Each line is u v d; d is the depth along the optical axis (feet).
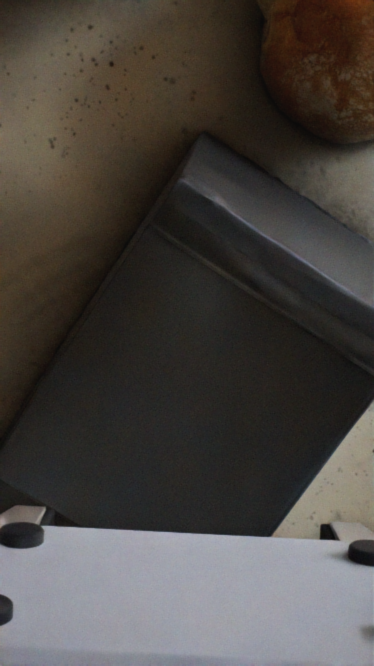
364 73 1.472
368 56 1.460
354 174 1.707
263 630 0.378
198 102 1.681
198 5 1.642
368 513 1.861
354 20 1.454
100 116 1.689
